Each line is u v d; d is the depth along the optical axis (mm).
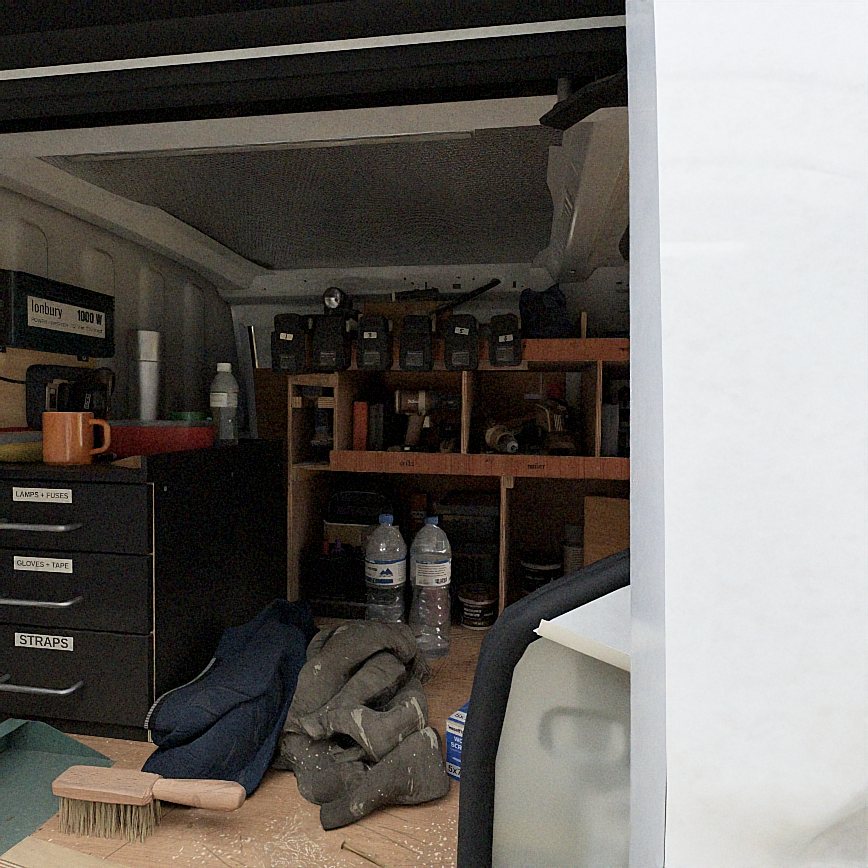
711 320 220
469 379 1471
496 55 481
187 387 1738
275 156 1028
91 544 962
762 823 197
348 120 680
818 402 209
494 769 406
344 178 1112
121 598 956
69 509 966
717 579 207
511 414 1882
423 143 966
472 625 1449
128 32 530
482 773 397
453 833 777
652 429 235
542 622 391
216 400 1336
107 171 1082
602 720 409
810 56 232
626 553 418
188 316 1733
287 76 511
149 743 974
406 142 962
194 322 1756
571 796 408
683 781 200
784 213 223
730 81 235
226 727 855
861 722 194
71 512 966
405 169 1068
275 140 733
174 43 525
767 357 215
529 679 414
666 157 234
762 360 215
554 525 1839
